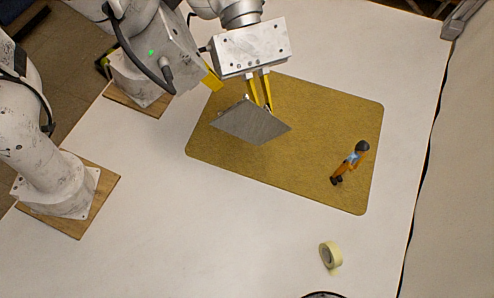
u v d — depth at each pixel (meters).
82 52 1.835
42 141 0.491
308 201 0.699
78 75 1.762
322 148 0.752
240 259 0.643
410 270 0.619
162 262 0.637
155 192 0.700
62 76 1.757
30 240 0.650
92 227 0.664
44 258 0.635
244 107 0.481
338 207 0.690
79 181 0.615
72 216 0.658
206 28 0.919
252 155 0.740
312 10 0.961
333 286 0.624
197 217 0.678
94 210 0.670
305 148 0.751
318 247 0.656
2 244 0.645
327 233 0.669
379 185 0.719
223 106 0.798
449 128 0.715
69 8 1.986
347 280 0.630
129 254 0.642
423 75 0.860
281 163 0.733
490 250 0.461
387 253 0.654
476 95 0.671
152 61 0.298
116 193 0.697
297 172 0.724
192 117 0.786
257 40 0.530
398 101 0.821
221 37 0.519
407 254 0.647
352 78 0.851
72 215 0.659
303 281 0.627
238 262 0.640
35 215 0.663
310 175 0.722
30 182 0.565
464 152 0.630
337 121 0.786
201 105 0.802
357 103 0.811
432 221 0.624
